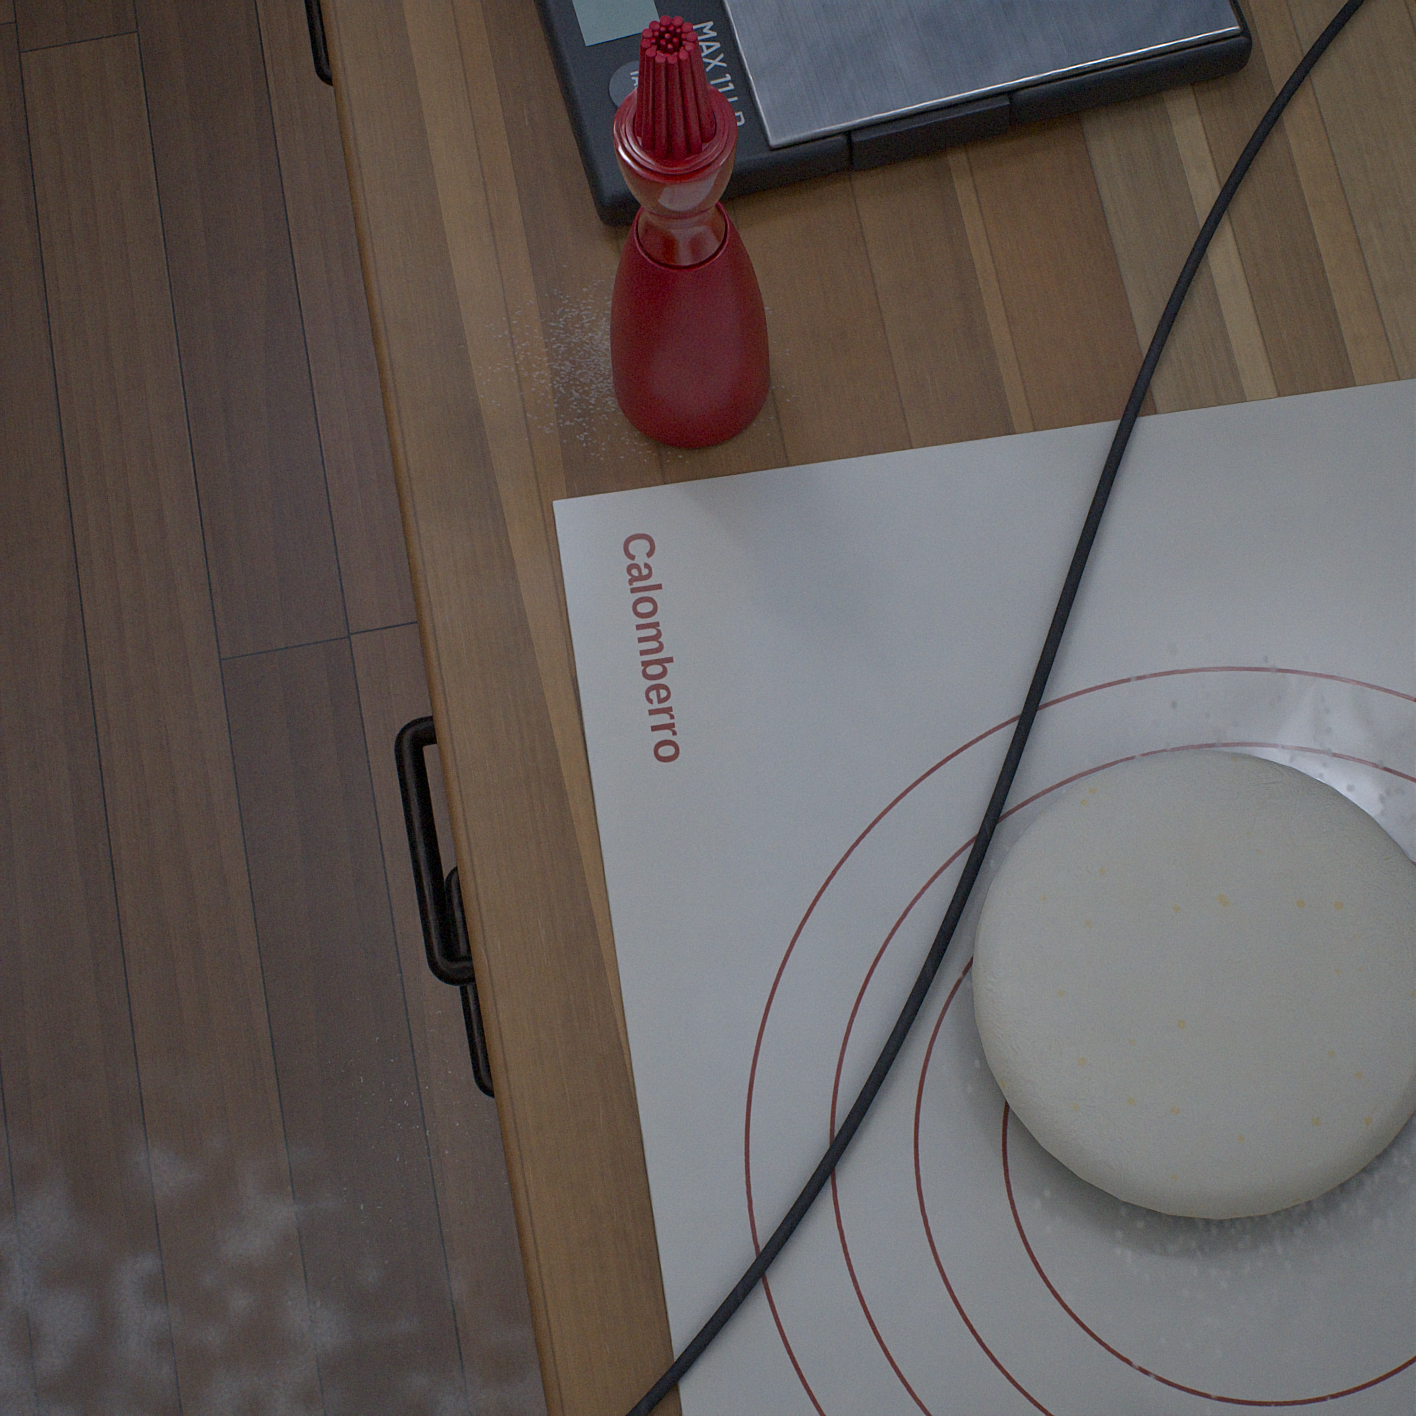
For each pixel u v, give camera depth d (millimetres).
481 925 939
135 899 1890
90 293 2036
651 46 813
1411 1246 896
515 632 972
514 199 1026
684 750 955
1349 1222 899
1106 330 1003
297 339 2020
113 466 1992
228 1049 1856
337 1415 1778
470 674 967
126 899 1890
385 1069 1849
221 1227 1818
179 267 2041
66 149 2075
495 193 1027
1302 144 1025
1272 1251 896
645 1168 912
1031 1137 910
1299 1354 886
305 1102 1843
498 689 965
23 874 1897
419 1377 1785
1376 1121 882
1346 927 900
